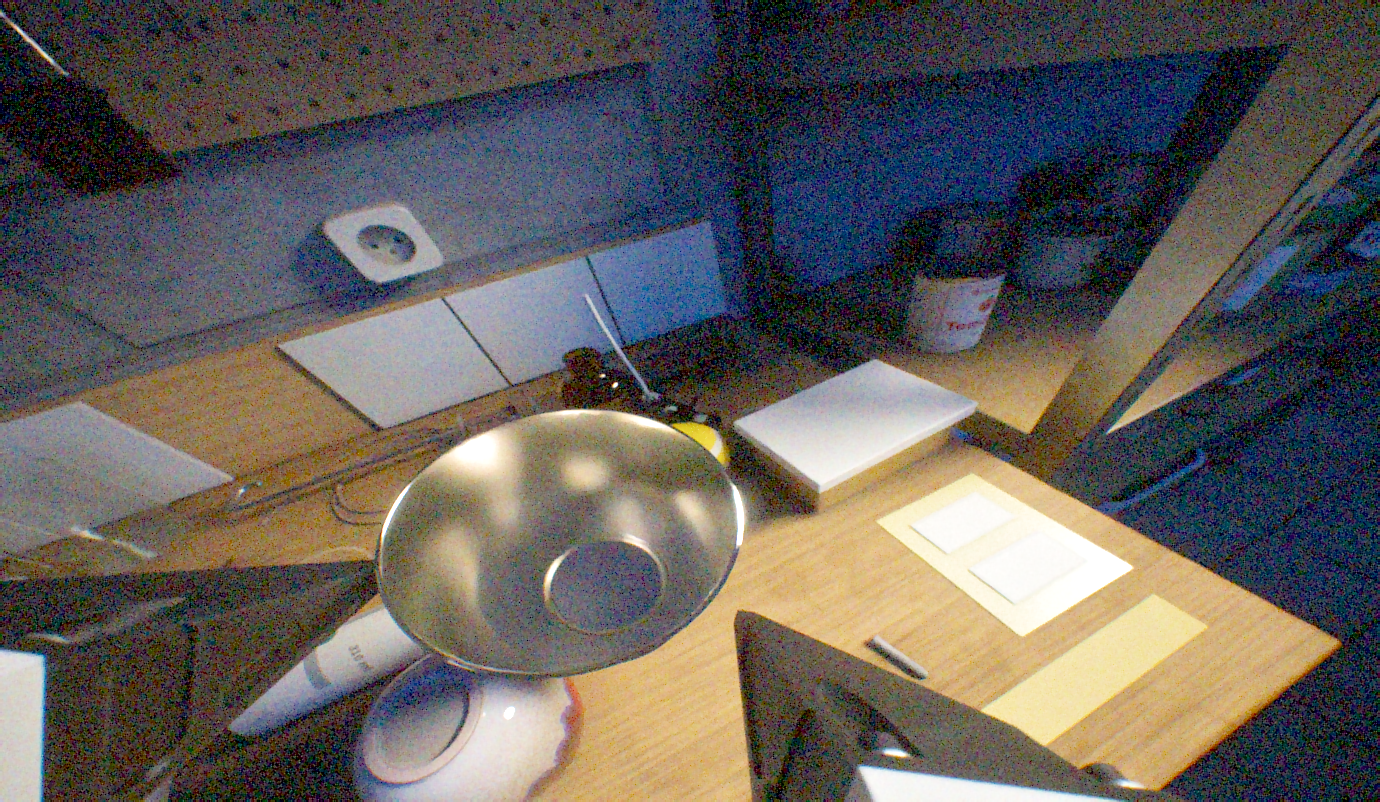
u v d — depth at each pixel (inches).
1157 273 9.60
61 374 14.71
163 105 11.11
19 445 14.76
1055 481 15.74
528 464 5.72
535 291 18.56
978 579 10.73
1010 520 11.77
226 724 2.72
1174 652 9.01
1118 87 25.86
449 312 17.68
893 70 11.91
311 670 9.90
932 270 17.47
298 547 15.16
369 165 14.33
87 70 10.31
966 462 13.58
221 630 2.50
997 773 2.02
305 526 15.92
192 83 11.07
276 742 10.33
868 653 9.86
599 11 13.33
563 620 6.96
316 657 10.03
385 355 17.77
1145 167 23.00
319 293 16.13
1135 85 26.32
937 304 17.45
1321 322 17.09
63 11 9.68
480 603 5.04
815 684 2.74
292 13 10.98
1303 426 48.45
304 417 18.36
